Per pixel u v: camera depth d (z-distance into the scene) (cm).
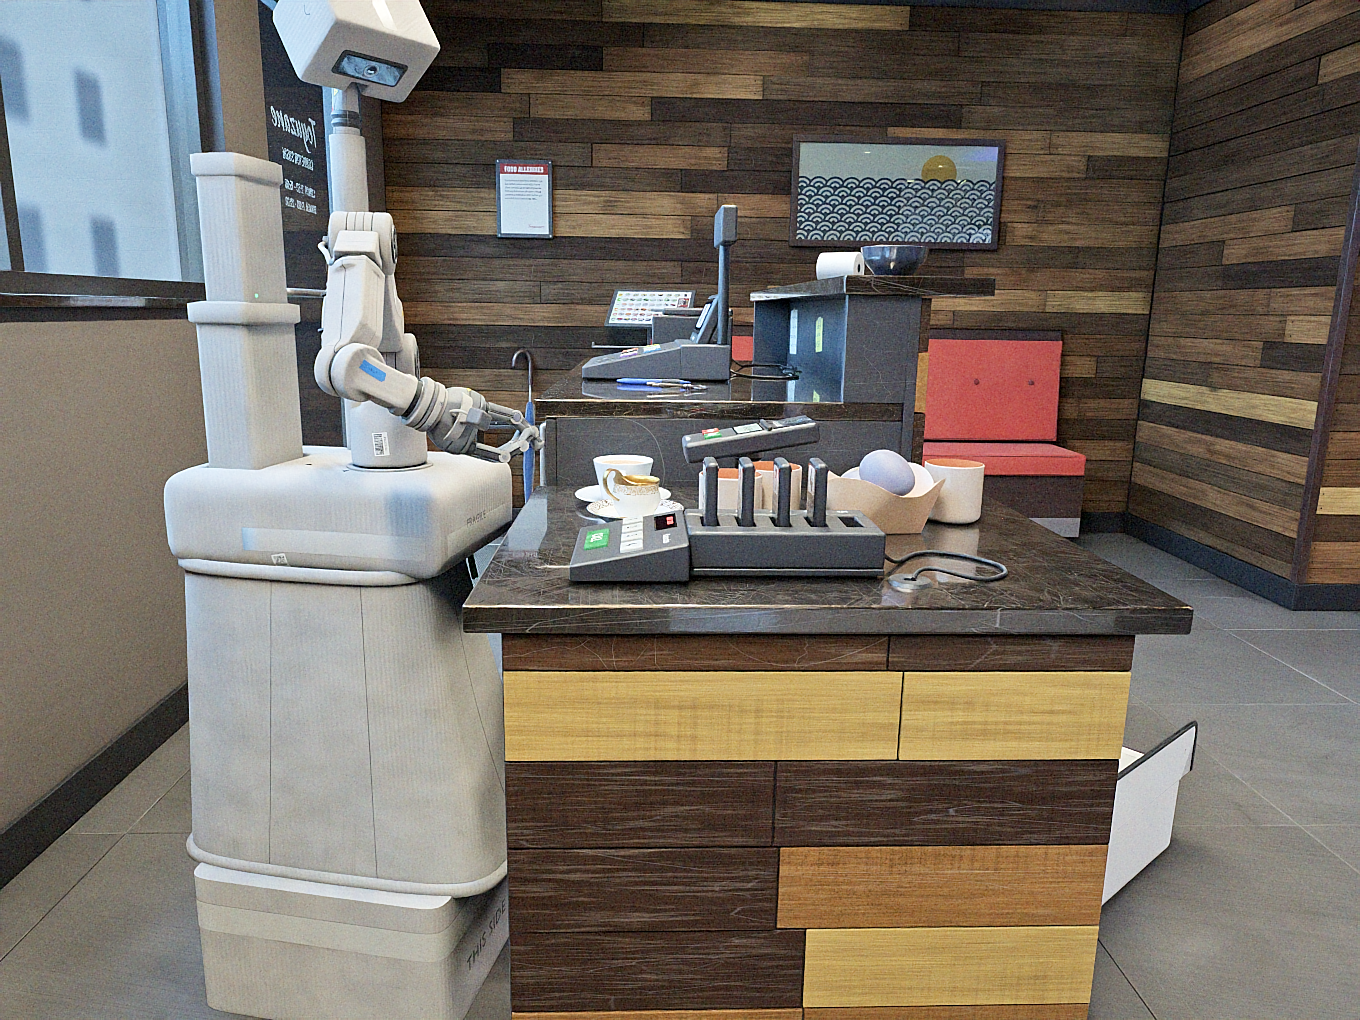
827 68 403.8
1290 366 337.7
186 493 128.4
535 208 409.2
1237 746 227.4
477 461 141.4
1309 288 328.5
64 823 181.8
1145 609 90.6
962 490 123.0
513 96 401.2
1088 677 92.8
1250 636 306.6
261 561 128.9
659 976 98.2
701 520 105.3
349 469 129.9
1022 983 100.1
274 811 132.7
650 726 92.1
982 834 96.1
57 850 176.2
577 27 396.8
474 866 131.1
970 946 98.9
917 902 97.5
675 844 94.9
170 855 175.2
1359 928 159.9
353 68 132.0
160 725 217.9
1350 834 189.1
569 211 411.7
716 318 186.4
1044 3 401.7
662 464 148.0
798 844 95.5
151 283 222.9
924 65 405.1
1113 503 449.7
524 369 426.3
